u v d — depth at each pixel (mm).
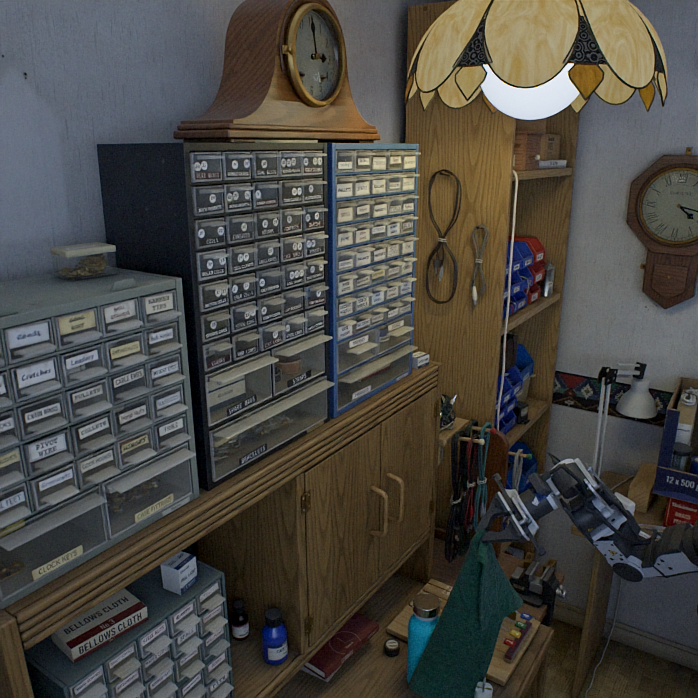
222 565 1282
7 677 696
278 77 968
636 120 1935
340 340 1186
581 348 2213
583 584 2436
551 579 1635
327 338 1147
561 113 2016
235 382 1004
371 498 1341
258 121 947
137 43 1029
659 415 2122
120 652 910
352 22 1496
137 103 1051
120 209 903
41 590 734
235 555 1250
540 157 1876
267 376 1041
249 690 1134
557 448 2356
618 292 2097
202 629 1016
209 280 884
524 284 1886
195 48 1129
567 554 2442
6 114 876
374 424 1294
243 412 991
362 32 1535
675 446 1840
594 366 2204
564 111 2010
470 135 1617
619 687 2196
